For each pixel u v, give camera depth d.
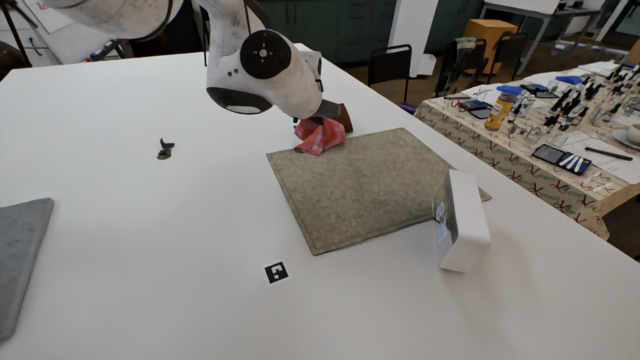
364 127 0.841
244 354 0.368
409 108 1.828
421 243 0.516
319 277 0.457
